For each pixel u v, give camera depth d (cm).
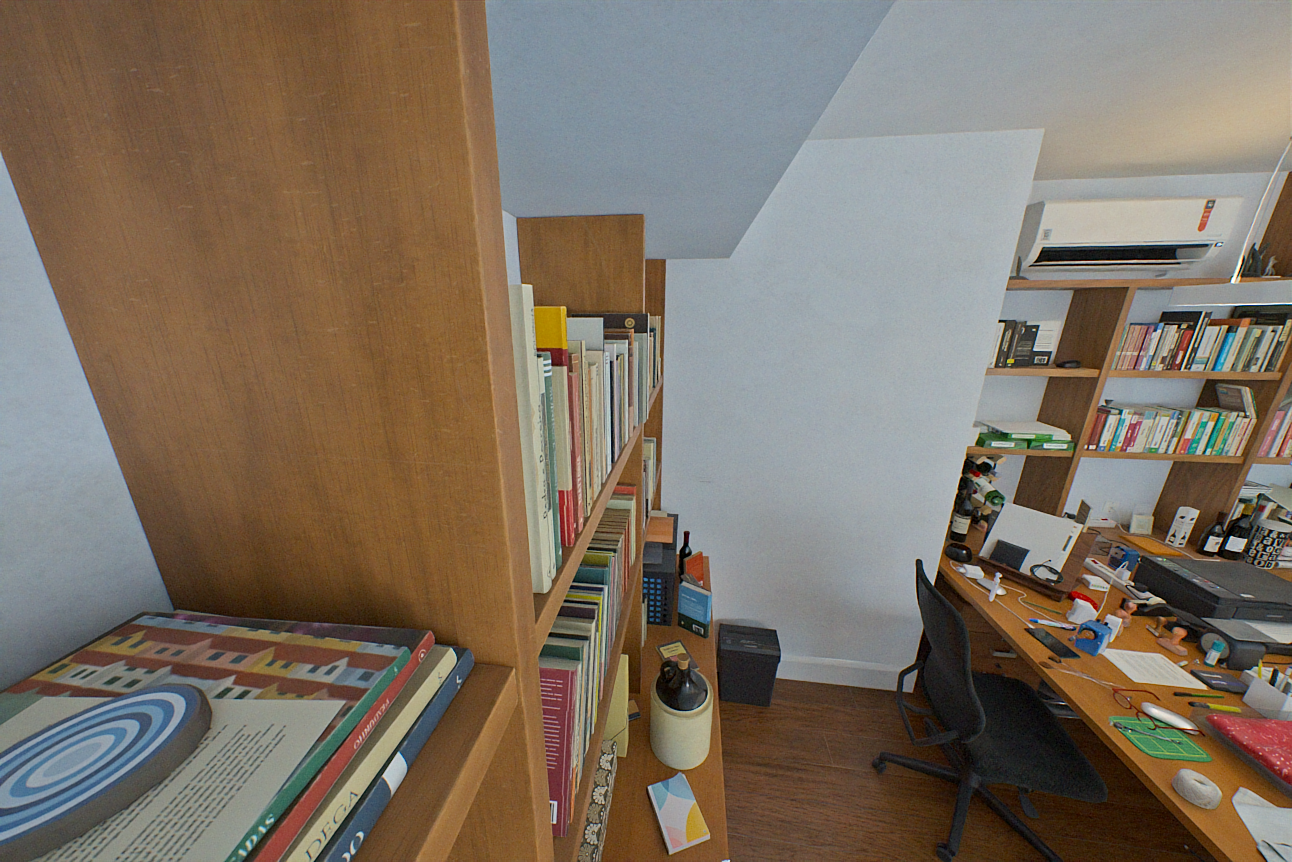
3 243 27.3
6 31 24.6
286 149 24.4
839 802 178.0
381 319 26.6
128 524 33.9
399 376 27.6
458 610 32.6
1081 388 220.0
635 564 121.8
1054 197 216.3
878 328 181.2
